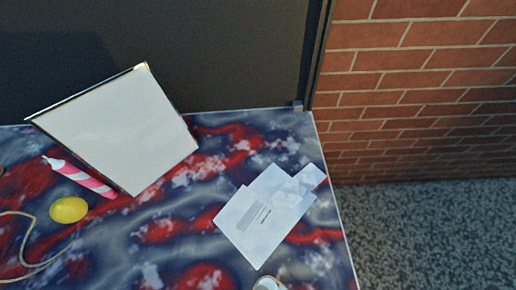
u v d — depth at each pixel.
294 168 0.550
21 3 0.388
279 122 0.641
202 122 0.642
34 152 0.582
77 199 0.448
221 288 0.402
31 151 0.583
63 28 0.429
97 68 0.509
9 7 0.391
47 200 0.503
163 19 0.432
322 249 0.440
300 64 0.552
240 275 0.414
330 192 0.512
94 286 0.405
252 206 0.492
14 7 0.392
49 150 0.585
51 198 0.506
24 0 0.384
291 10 0.440
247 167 0.552
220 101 0.634
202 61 0.519
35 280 0.411
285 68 0.558
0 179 0.535
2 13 0.398
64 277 0.413
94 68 0.508
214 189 0.518
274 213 0.482
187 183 0.527
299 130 0.623
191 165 0.556
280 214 0.481
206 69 0.538
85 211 0.459
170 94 0.595
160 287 0.404
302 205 0.492
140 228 0.466
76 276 0.414
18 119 0.620
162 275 0.415
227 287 0.403
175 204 0.496
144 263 0.427
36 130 0.626
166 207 0.492
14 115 0.606
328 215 0.481
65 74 0.514
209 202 0.499
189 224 0.470
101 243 0.448
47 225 0.470
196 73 0.546
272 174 0.540
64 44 0.455
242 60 0.527
